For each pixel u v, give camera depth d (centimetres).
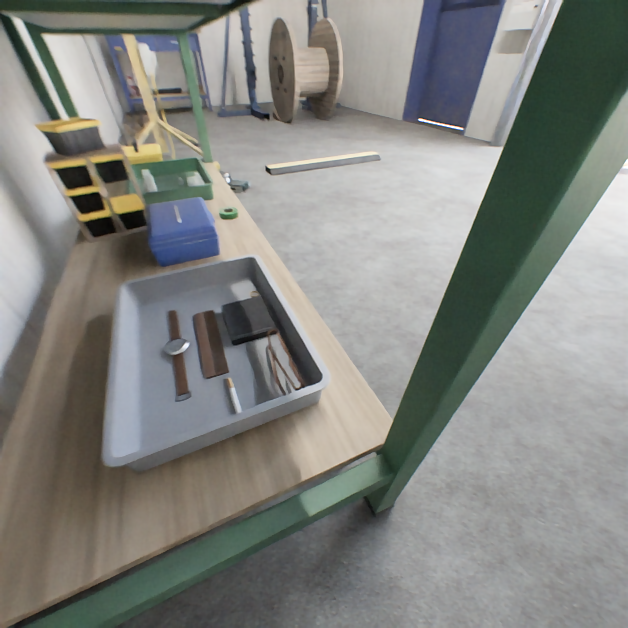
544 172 13.8
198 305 62.1
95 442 40.7
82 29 103.6
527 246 15.4
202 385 47.0
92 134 75.4
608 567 46.5
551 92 12.7
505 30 223.0
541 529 50.3
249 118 380.1
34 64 111.6
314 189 178.0
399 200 162.8
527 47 209.0
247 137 292.8
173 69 434.8
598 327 86.6
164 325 57.6
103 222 84.0
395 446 36.5
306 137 288.9
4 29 103.9
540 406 67.7
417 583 45.4
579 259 114.7
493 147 248.7
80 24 90.2
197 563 32.2
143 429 41.6
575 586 44.9
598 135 11.9
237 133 308.4
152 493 35.8
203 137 138.4
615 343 81.8
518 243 15.8
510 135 14.7
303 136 292.6
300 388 42.6
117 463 32.8
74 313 61.3
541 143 13.6
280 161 225.5
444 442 61.8
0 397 54.4
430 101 330.2
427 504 53.4
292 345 52.7
